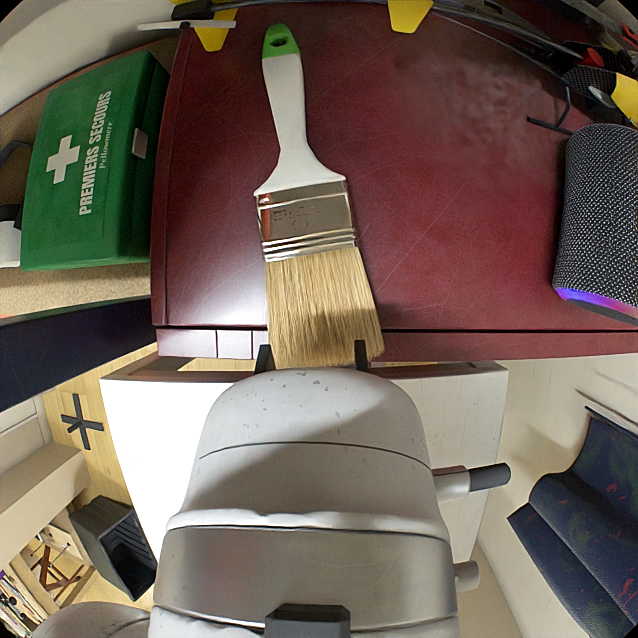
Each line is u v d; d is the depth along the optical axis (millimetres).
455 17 157
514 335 192
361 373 103
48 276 356
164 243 188
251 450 80
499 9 144
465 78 166
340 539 50
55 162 260
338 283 174
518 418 770
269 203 169
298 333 178
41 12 140
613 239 114
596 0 88
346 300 175
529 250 181
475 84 167
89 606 51
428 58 165
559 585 283
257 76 171
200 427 286
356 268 173
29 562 1427
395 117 173
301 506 65
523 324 188
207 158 180
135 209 295
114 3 201
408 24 110
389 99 172
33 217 269
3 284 360
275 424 85
